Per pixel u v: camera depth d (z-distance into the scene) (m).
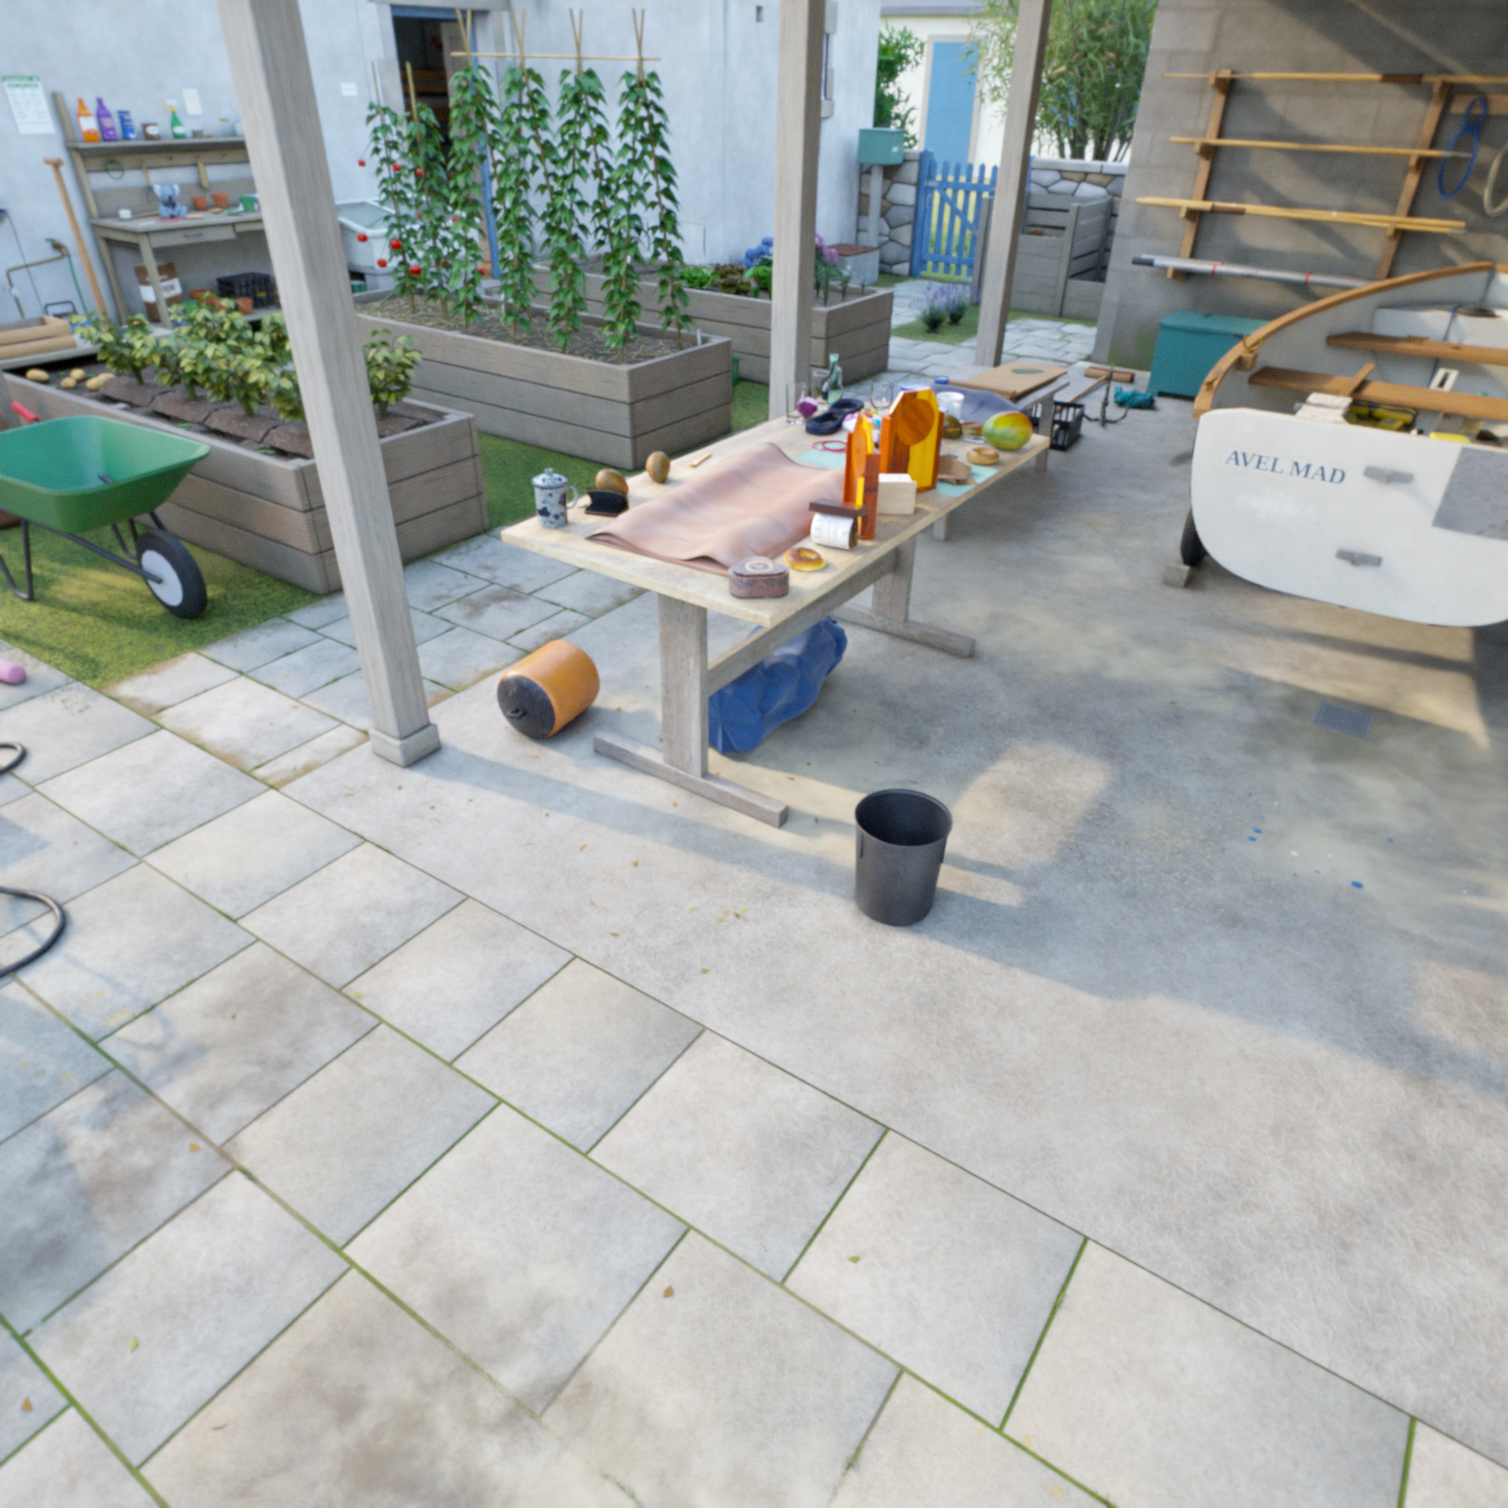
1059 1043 2.318
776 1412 1.674
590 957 2.512
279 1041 2.281
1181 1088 2.222
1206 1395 1.708
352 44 7.906
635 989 2.434
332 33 7.757
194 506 4.381
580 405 5.442
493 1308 1.805
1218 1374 1.736
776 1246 1.909
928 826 2.661
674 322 7.148
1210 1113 2.170
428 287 6.423
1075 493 5.307
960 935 2.599
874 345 7.113
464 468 4.517
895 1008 2.394
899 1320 1.801
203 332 4.762
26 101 6.377
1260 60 6.305
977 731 3.395
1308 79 6.093
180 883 2.709
